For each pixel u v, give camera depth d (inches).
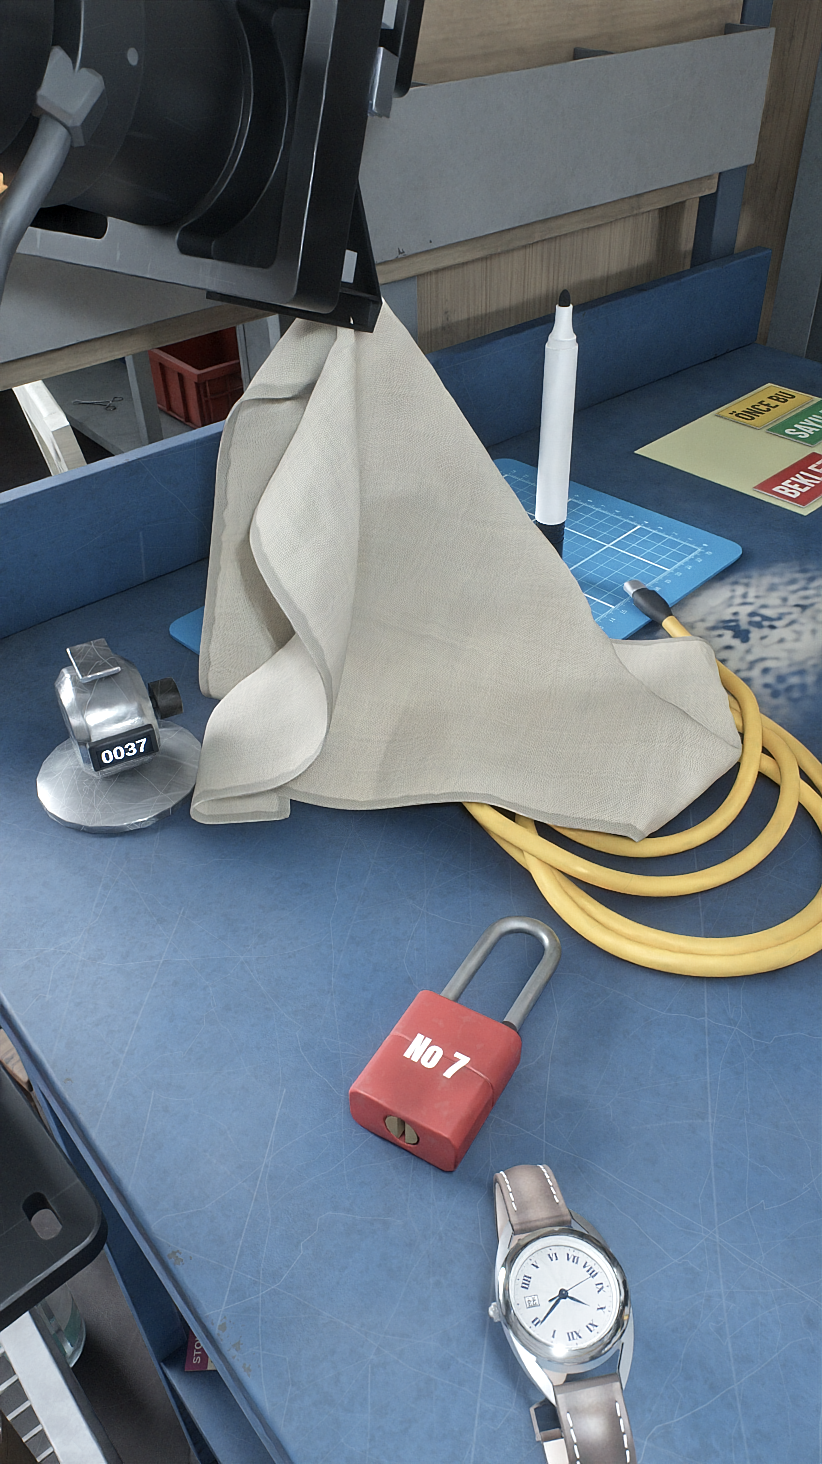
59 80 8.18
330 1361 11.17
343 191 10.08
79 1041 14.28
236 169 10.05
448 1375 11.04
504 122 22.01
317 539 14.23
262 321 91.50
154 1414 46.02
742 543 23.96
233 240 10.81
